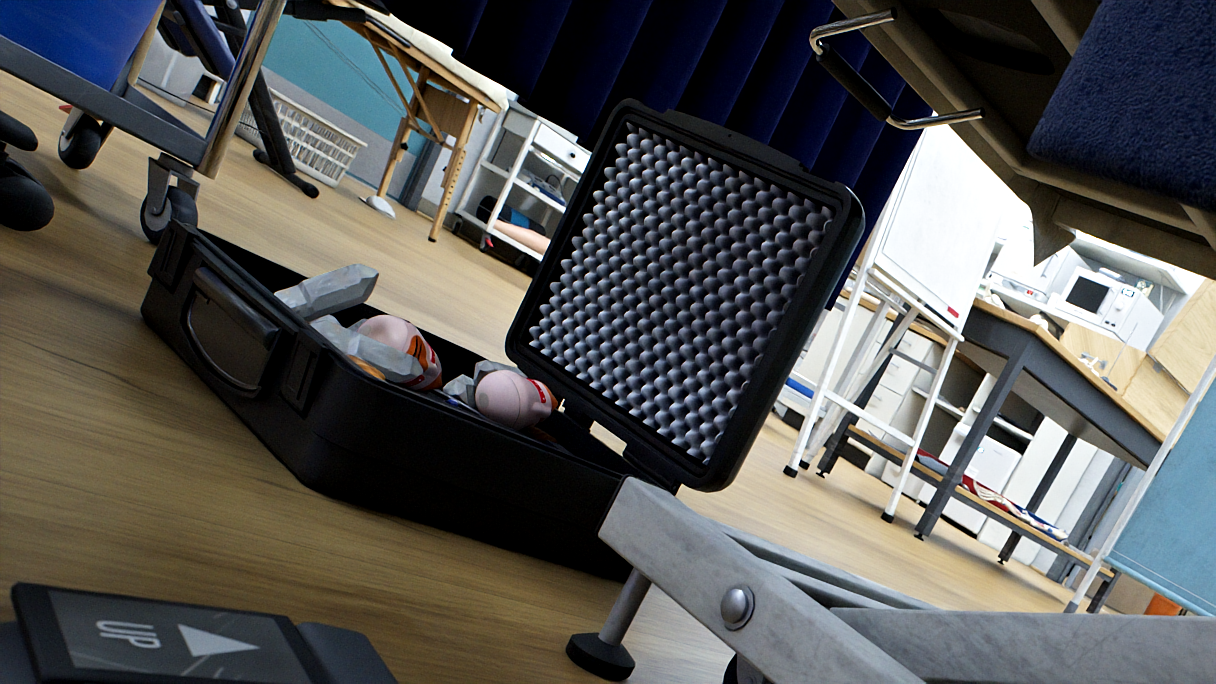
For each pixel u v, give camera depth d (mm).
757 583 679
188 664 414
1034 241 1433
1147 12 487
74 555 535
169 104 3824
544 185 6774
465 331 2271
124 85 1560
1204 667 625
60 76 1242
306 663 453
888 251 3263
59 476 608
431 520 875
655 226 1175
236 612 467
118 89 1559
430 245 4385
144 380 843
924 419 3622
